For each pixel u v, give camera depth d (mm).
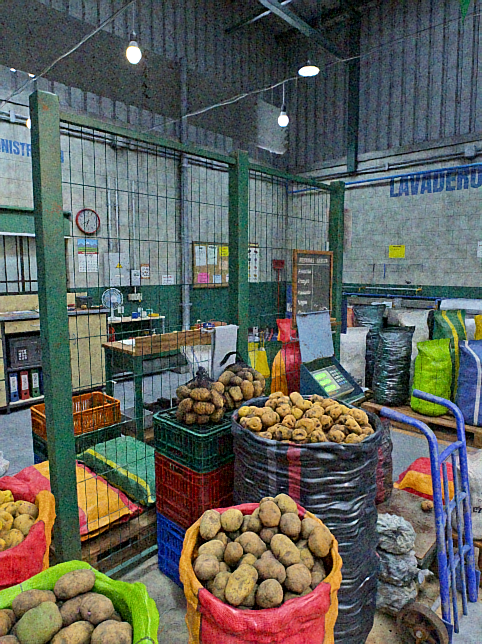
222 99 6612
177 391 1775
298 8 6660
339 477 1307
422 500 2158
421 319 4232
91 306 4759
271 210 7528
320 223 7348
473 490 1786
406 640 1531
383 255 6603
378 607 1692
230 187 2206
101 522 1946
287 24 7059
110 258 5158
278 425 1470
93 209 5060
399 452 3231
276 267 7688
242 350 2294
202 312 6512
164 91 5767
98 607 755
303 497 1311
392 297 6562
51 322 1515
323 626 951
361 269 6886
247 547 1051
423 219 6126
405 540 1623
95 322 4641
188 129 6131
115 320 5123
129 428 3181
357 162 6753
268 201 7446
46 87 4620
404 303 6362
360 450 1299
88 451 2598
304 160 7590
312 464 1296
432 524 1949
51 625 706
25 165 4446
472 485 1783
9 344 4048
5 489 1150
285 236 7893
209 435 1664
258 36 7050
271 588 888
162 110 5781
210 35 6277
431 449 1470
